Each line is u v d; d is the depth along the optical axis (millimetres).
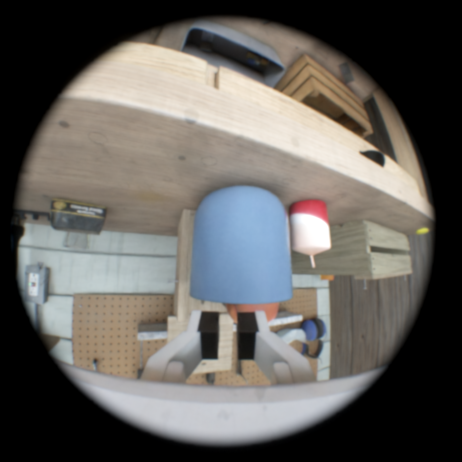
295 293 906
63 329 536
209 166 228
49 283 546
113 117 146
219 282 222
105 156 202
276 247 236
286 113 293
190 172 243
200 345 82
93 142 176
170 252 730
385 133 781
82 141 173
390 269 468
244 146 189
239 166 227
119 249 659
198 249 254
